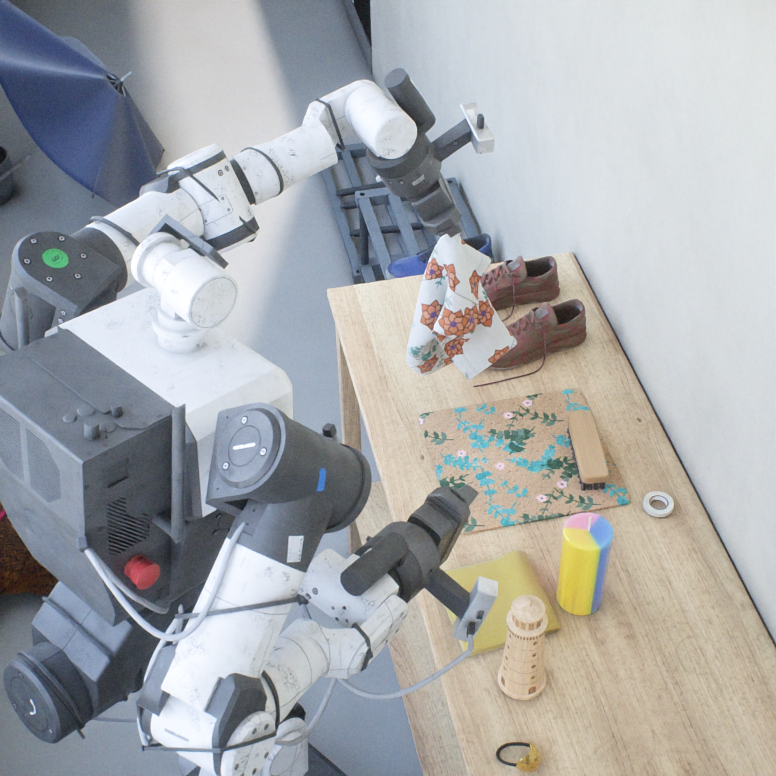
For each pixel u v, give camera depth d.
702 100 1.879
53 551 1.511
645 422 2.253
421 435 2.239
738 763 1.794
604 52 2.240
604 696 1.872
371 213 3.350
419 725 2.461
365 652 1.509
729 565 2.034
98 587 1.463
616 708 1.858
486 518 2.103
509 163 2.954
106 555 1.417
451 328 2.092
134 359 1.458
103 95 3.705
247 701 1.343
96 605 1.521
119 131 3.712
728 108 1.799
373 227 3.308
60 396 1.397
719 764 1.793
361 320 2.451
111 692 1.609
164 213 1.705
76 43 4.015
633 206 2.223
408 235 3.283
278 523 1.347
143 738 1.416
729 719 1.842
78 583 1.519
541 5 2.539
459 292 2.064
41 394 1.396
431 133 3.719
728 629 1.950
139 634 1.595
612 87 2.229
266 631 1.350
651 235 2.162
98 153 3.592
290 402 1.484
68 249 1.588
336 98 1.851
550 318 2.334
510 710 1.858
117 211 1.699
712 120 1.856
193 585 1.566
